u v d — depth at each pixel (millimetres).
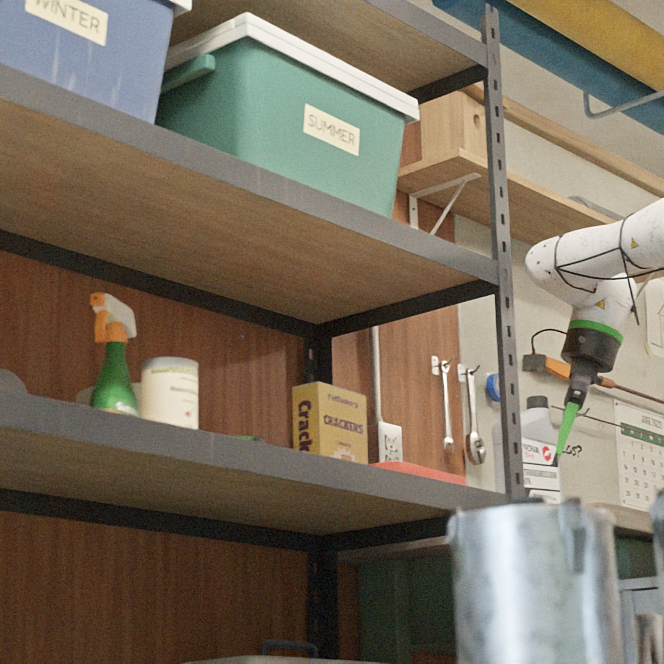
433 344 3141
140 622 2403
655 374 3822
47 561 2291
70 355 2405
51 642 2268
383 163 2482
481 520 1409
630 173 3884
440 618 2680
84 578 2337
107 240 2388
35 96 1855
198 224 2327
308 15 2524
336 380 2883
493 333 3316
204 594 2517
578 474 3458
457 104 3113
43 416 1764
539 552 1383
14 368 2317
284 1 2478
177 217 2297
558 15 3676
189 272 2544
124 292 2519
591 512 1407
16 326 2336
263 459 2026
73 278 2442
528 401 2819
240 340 2705
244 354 2706
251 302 2710
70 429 1789
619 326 2820
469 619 1405
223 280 2588
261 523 2596
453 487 2331
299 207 2189
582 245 2699
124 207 2253
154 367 2025
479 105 3172
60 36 2003
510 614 1375
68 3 2017
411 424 3030
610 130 5540
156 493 2309
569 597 1375
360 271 2557
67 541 2327
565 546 1387
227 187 2185
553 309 3522
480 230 3360
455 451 3123
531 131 3607
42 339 2369
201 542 2535
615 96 4117
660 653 1449
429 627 2693
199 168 2047
